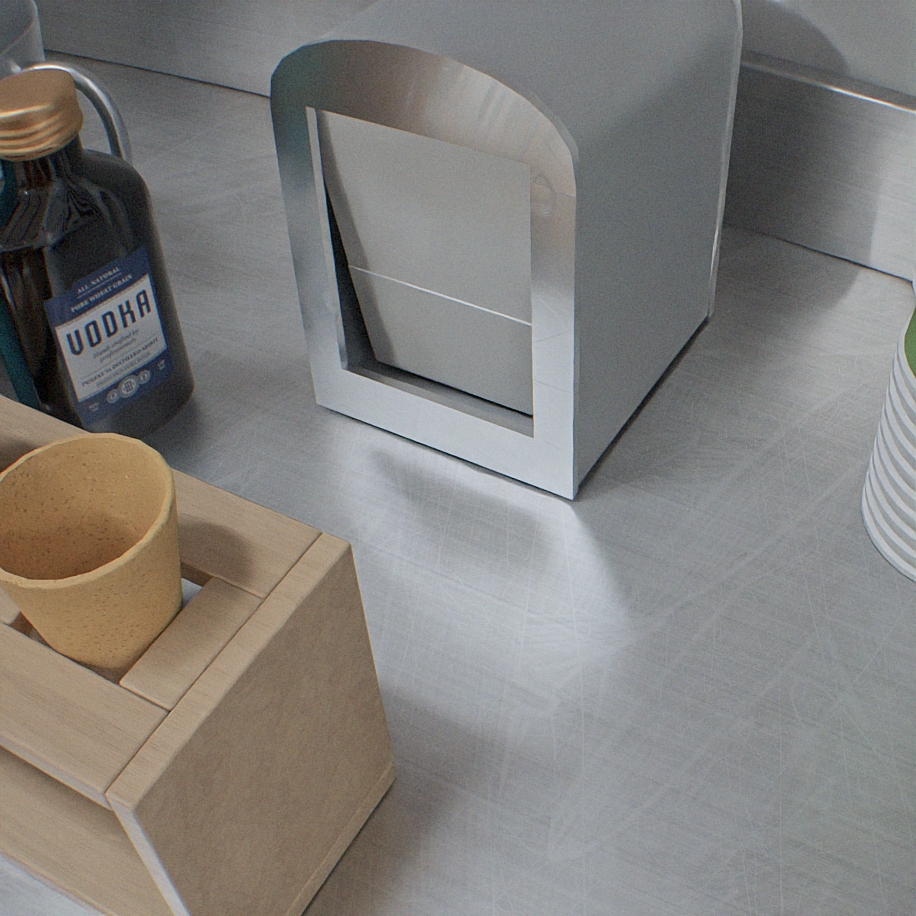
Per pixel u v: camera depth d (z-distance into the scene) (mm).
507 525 424
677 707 382
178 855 255
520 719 374
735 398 475
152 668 254
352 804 333
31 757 240
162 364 423
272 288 499
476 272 396
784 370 488
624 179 370
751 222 546
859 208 519
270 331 481
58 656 253
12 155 337
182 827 253
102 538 271
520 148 335
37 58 418
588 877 343
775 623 406
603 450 446
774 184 527
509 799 356
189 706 249
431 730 369
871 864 353
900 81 486
